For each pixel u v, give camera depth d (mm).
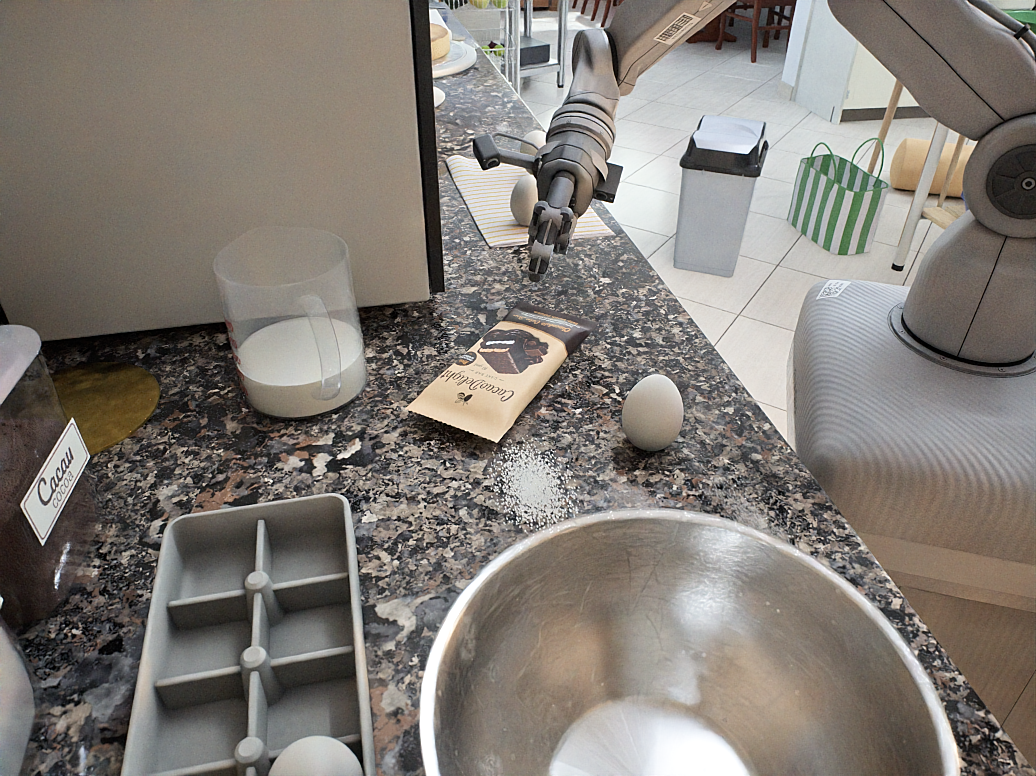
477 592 310
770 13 5418
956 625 660
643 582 359
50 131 519
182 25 499
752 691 342
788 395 724
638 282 731
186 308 621
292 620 411
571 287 722
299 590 406
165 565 403
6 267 568
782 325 2380
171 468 515
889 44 531
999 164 512
